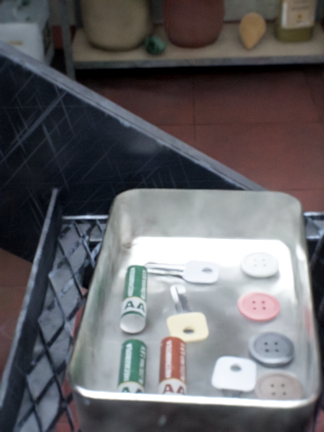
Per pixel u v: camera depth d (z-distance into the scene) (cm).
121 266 48.9
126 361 39.5
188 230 50.7
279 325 43.6
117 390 38.3
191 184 52.6
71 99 49.0
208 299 45.8
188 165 51.7
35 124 50.2
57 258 51.0
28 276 194.6
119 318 44.7
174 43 297.0
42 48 297.1
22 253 56.8
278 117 264.1
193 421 35.0
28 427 38.9
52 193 53.5
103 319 44.2
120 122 49.9
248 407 33.8
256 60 287.1
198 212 49.8
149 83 293.2
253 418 34.5
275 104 272.9
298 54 285.8
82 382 38.6
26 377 41.4
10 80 48.3
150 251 50.2
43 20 300.1
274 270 47.0
